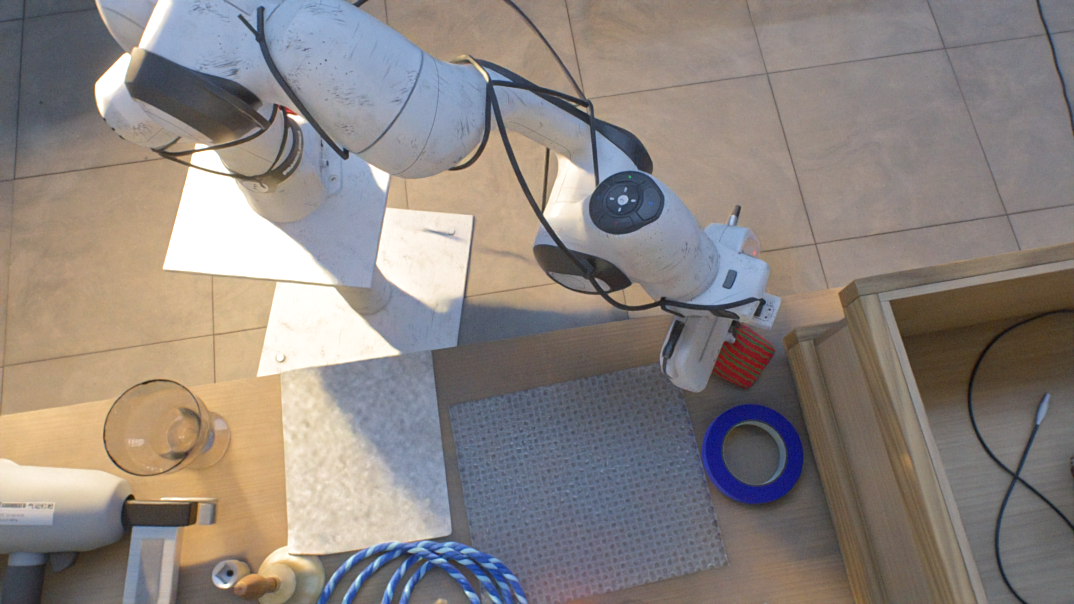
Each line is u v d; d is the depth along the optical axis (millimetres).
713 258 777
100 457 952
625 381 980
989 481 898
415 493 934
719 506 932
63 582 908
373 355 1797
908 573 762
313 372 980
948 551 658
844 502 848
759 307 797
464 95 663
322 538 918
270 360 1794
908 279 733
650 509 932
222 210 1248
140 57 610
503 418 966
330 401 968
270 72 597
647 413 967
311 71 589
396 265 1865
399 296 1841
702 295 783
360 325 1819
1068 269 737
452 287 1848
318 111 613
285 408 966
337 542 917
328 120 619
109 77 886
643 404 971
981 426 917
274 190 1158
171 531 883
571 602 900
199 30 606
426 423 960
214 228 1238
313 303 1836
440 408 970
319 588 898
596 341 996
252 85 622
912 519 697
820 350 888
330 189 1248
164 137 924
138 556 874
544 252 781
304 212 1236
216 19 609
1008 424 918
